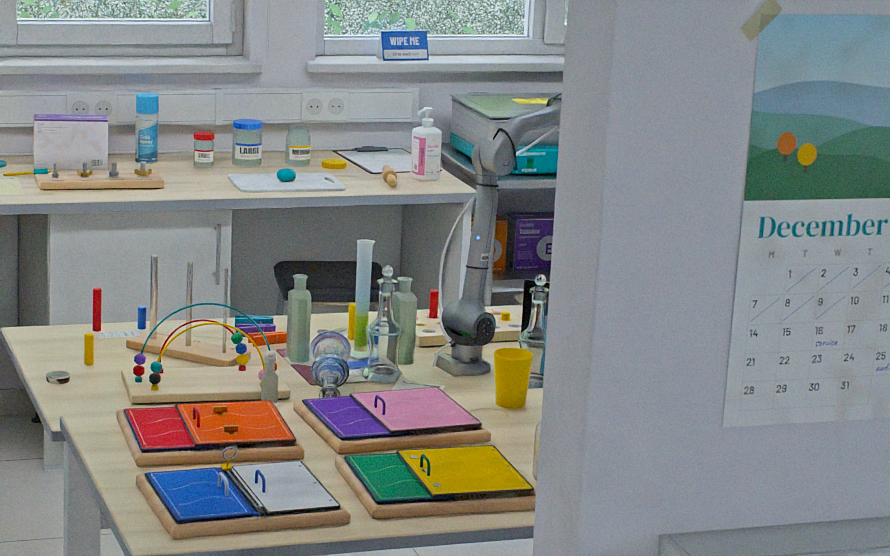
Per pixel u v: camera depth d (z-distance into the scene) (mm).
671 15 2099
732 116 2149
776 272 2207
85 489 4555
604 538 2224
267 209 6597
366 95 6585
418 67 6608
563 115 2209
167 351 4645
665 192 2146
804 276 2219
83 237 5875
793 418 2260
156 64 6347
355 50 6672
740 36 2129
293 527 3570
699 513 2253
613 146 2115
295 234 6647
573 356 2207
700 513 2254
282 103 6506
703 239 2173
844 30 2163
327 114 6556
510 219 6782
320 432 4011
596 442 2193
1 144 6308
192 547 3470
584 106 2157
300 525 3574
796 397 2254
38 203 5775
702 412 2224
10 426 6416
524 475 3872
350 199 6055
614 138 2113
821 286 2229
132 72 6328
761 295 2209
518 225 6736
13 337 4726
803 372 2249
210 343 4694
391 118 6630
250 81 6501
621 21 2084
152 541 3486
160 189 5997
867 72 2183
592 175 2144
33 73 6236
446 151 6597
